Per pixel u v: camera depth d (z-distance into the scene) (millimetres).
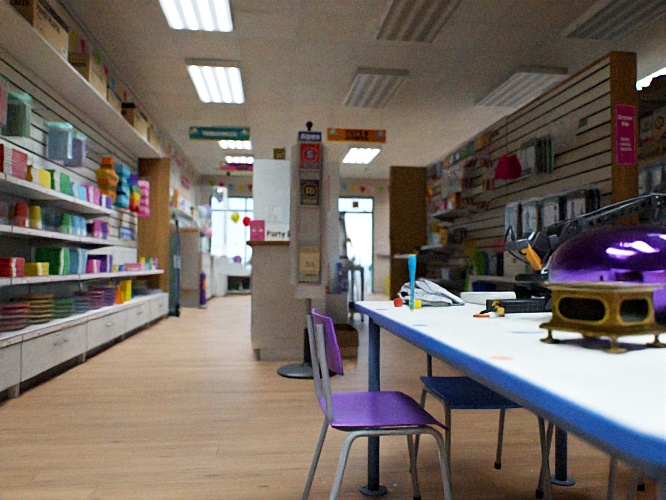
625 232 962
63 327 3250
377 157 10581
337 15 4546
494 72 5864
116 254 5726
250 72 5919
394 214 7577
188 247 8476
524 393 540
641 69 5713
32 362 2833
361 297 6540
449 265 6668
